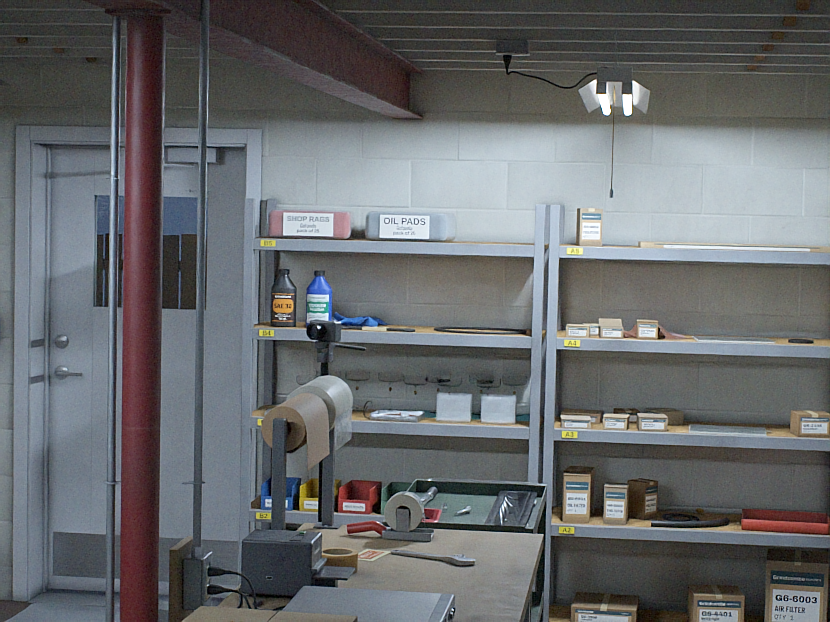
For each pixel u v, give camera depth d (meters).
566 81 6.948
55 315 7.505
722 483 6.962
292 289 6.798
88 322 7.487
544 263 6.960
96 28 5.820
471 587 3.996
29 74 7.244
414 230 6.655
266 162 7.132
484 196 7.020
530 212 6.999
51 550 7.571
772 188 6.866
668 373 6.964
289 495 6.998
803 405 6.900
